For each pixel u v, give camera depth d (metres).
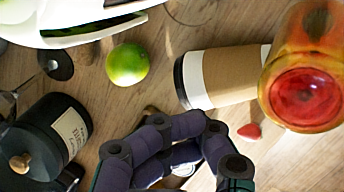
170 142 0.149
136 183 0.143
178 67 0.382
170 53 0.436
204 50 0.389
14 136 0.484
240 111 0.443
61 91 0.539
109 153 0.131
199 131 0.150
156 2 0.299
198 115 0.150
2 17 0.223
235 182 0.128
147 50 0.445
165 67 0.449
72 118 0.514
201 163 0.492
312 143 1.501
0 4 0.216
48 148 0.471
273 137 0.445
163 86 0.466
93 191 0.117
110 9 0.249
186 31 0.413
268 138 0.449
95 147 0.579
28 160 0.490
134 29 0.436
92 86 0.511
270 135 0.445
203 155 0.151
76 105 0.528
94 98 0.522
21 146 0.489
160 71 0.455
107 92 0.507
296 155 1.562
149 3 0.289
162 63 0.447
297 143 1.528
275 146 1.577
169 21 0.414
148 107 0.482
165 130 0.143
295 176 1.623
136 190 0.080
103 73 0.491
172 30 0.418
